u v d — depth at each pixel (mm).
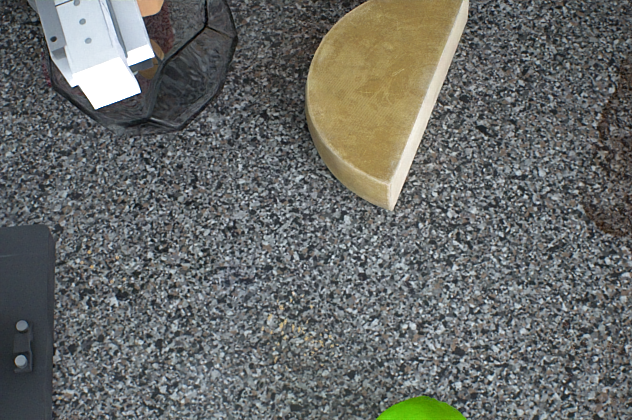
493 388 666
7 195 733
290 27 780
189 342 685
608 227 707
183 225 719
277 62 769
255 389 671
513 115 744
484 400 663
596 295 688
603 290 689
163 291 700
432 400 621
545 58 762
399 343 680
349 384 670
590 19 773
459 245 705
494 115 744
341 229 713
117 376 678
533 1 782
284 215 719
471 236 708
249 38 778
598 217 710
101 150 745
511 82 755
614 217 709
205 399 670
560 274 695
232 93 759
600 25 771
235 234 715
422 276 698
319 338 683
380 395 666
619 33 768
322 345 681
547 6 779
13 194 733
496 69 759
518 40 769
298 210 720
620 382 664
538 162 728
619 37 766
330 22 781
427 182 725
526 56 763
